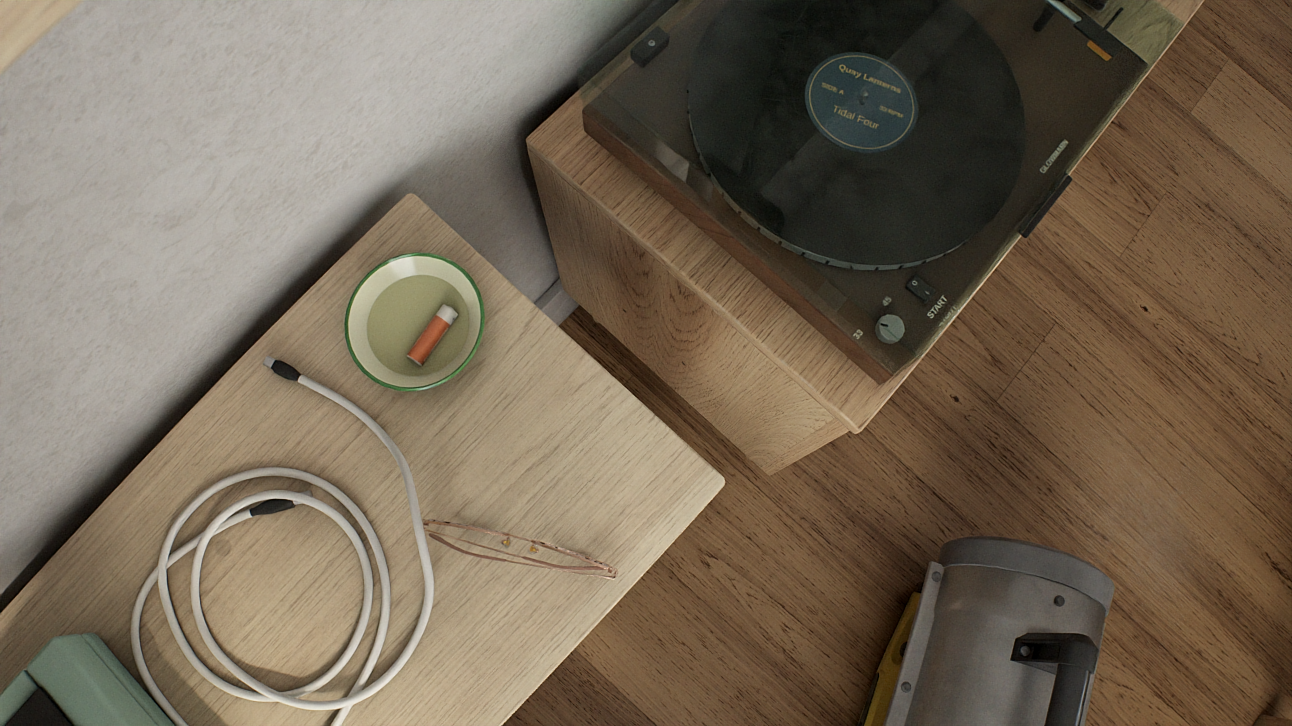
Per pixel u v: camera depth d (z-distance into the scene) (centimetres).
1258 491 132.4
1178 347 138.3
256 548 60.6
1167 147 147.7
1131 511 131.5
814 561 129.2
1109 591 99.8
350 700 57.0
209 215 52.6
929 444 133.8
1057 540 130.3
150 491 61.5
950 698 96.2
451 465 62.4
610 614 126.9
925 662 103.1
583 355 64.6
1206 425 135.1
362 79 55.6
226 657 58.3
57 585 59.5
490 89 70.4
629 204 76.1
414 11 54.6
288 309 69.4
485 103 71.5
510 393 63.8
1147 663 125.6
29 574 62.8
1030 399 135.8
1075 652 85.7
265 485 61.8
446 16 57.9
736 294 74.3
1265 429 135.0
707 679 124.8
